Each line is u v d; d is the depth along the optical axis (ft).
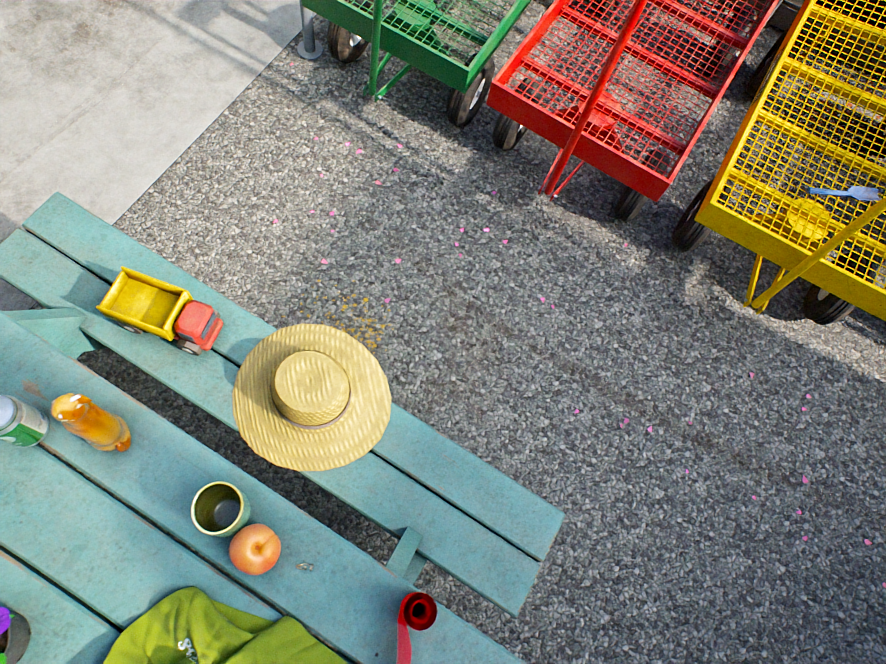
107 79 7.518
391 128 7.672
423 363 6.613
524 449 6.383
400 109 7.788
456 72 6.381
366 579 3.548
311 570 3.537
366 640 3.438
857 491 6.569
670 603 5.986
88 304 4.997
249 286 6.740
